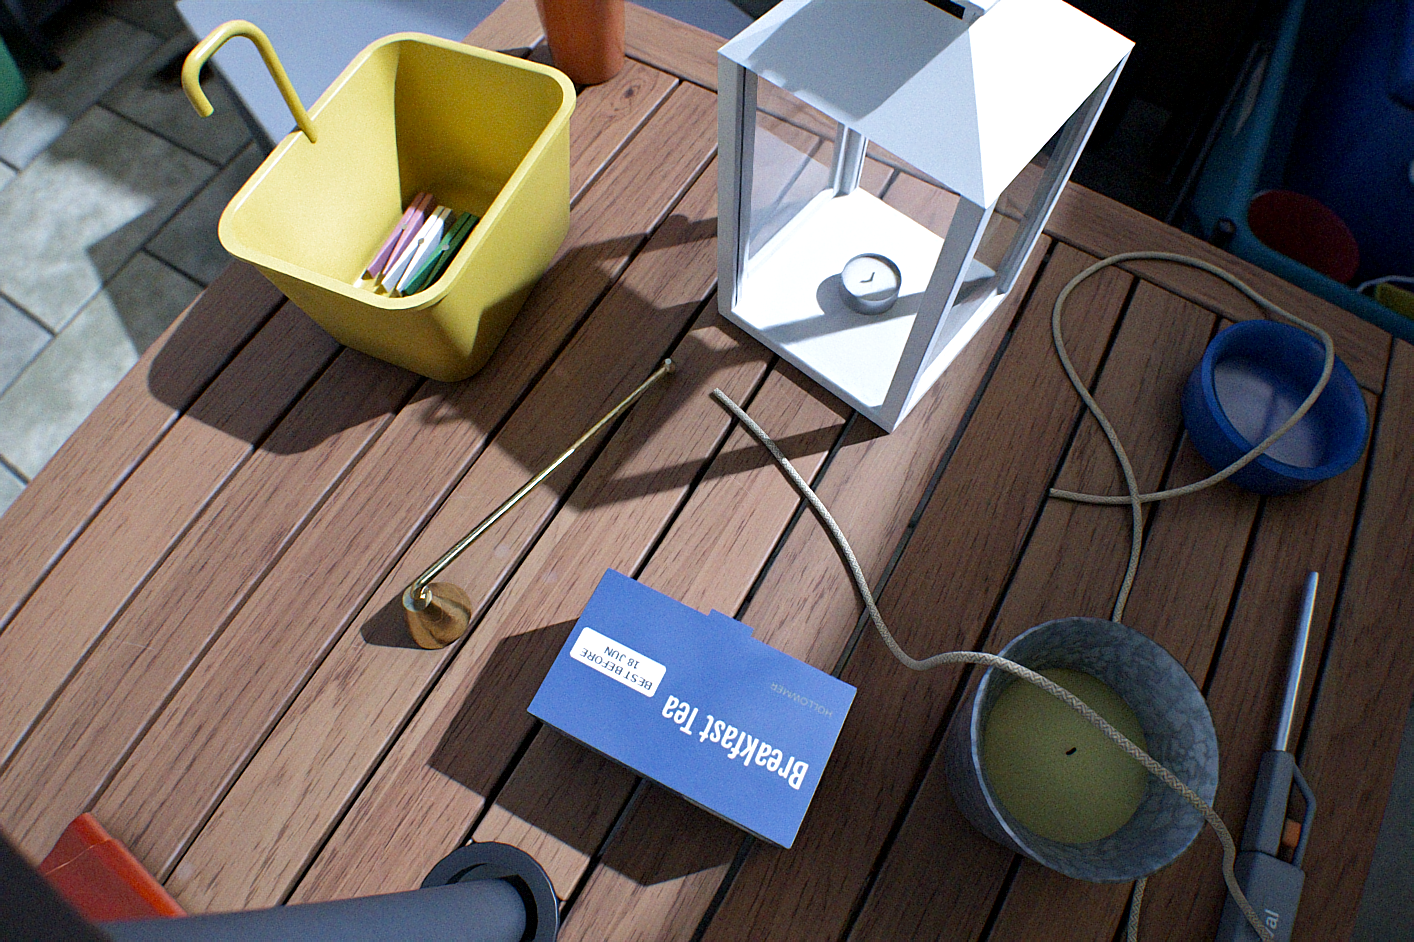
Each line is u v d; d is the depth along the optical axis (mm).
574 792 415
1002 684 372
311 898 389
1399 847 902
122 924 137
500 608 455
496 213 434
